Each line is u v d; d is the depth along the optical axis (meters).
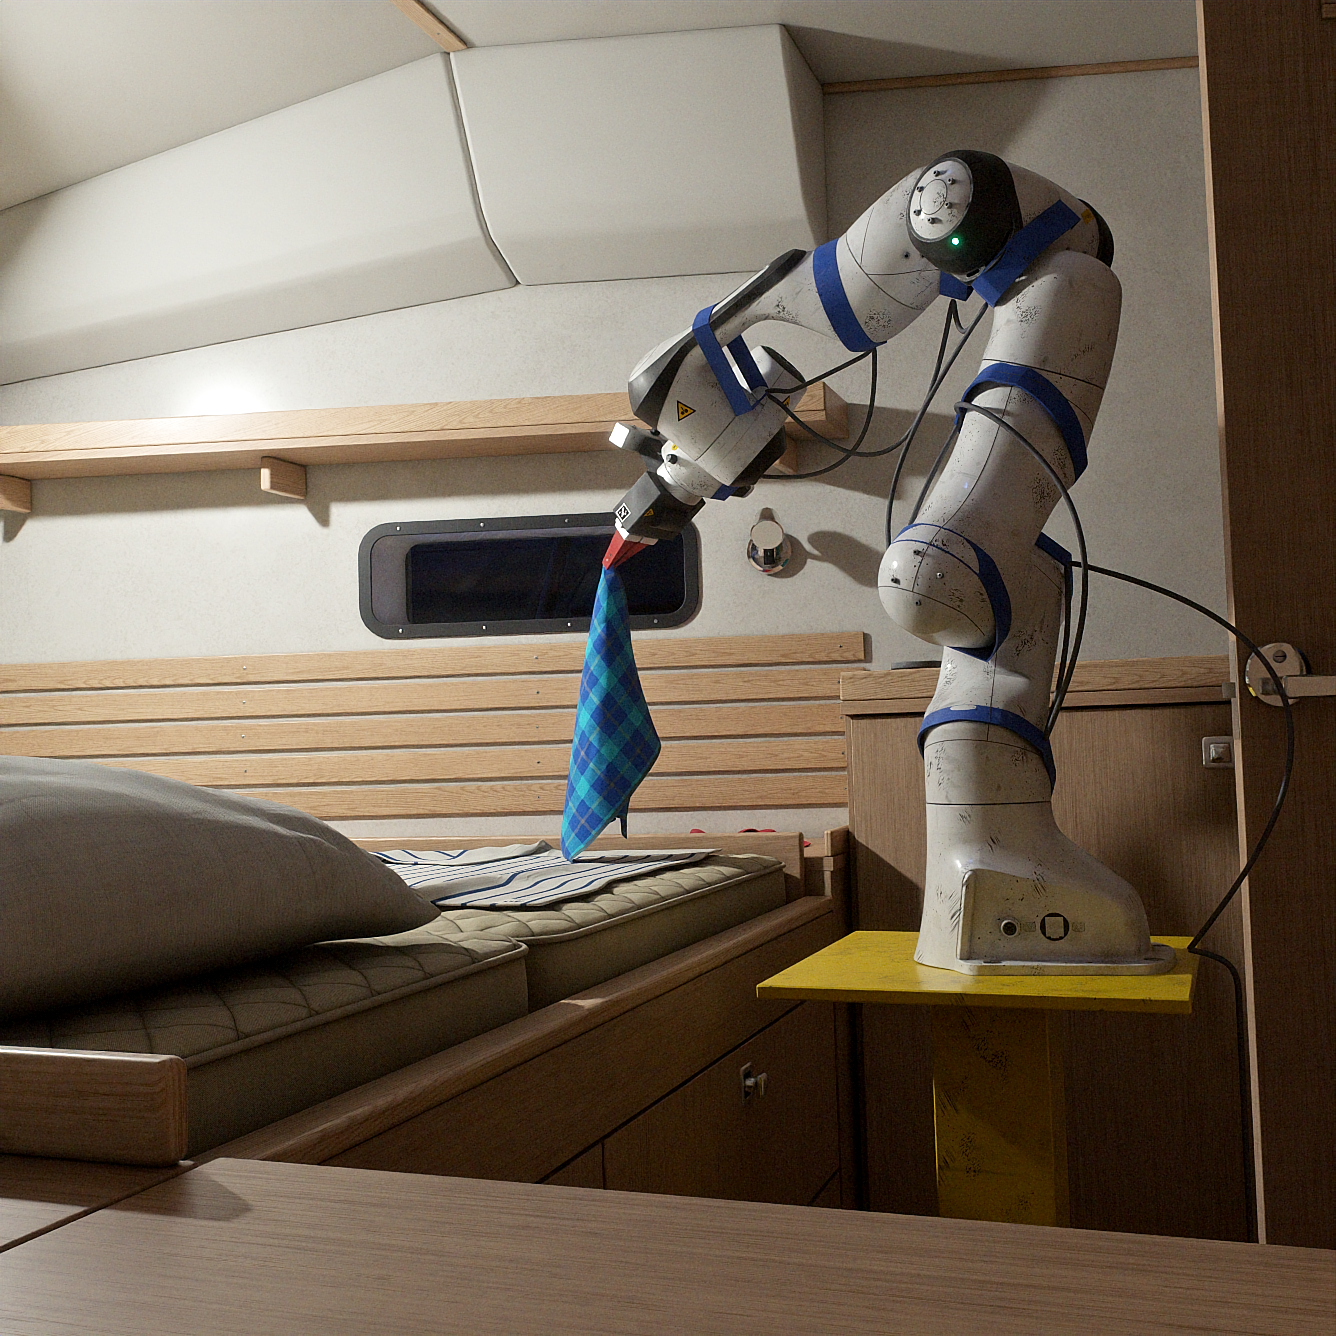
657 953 1.434
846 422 2.313
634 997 1.250
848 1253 0.323
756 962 1.596
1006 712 1.265
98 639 2.437
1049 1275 0.306
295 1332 0.288
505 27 2.131
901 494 2.316
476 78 2.202
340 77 2.190
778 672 2.314
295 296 2.360
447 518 2.387
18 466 2.340
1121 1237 0.327
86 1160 0.414
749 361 1.591
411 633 2.378
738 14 2.114
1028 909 1.237
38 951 0.782
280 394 2.425
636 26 2.141
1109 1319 0.282
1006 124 2.327
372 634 2.391
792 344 2.344
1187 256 2.289
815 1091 1.799
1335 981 1.465
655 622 2.338
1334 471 1.491
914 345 2.325
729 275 2.360
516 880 1.513
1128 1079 1.840
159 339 2.410
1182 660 1.828
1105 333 1.246
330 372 2.419
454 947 1.107
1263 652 1.476
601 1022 1.184
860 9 2.111
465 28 2.131
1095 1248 0.321
